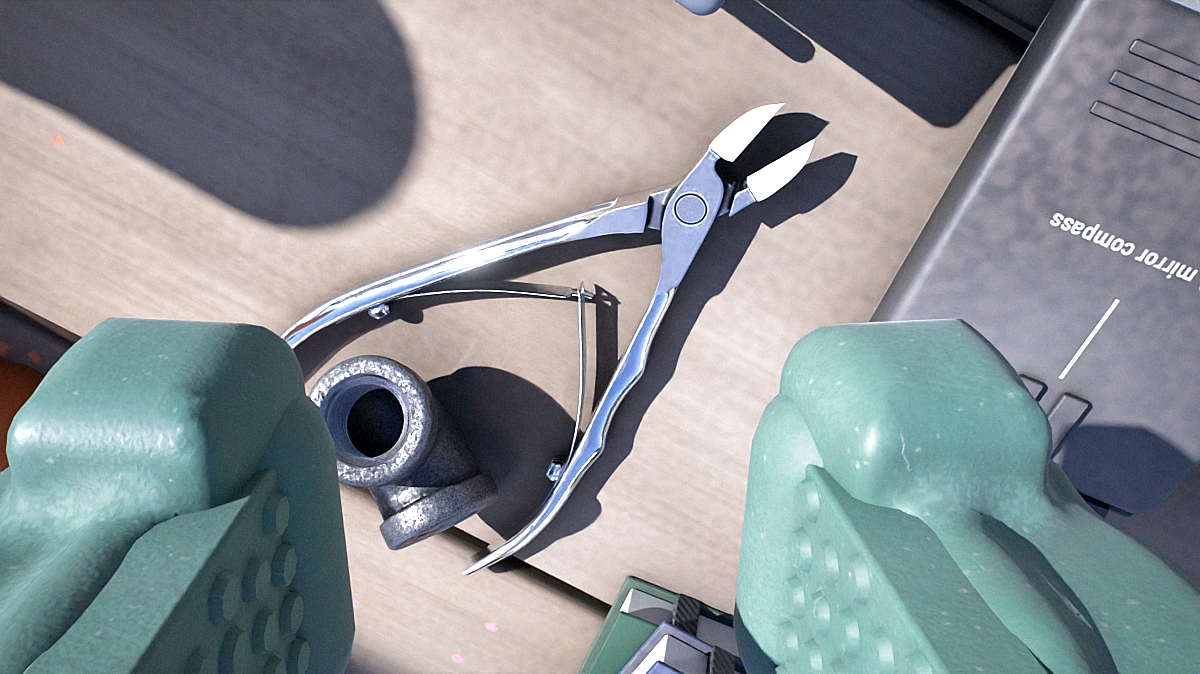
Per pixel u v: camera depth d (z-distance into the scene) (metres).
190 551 0.057
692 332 0.203
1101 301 0.168
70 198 0.214
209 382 0.062
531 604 0.249
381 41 0.185
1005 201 0.162
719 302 0.199
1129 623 0.055
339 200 0.202
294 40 0.187
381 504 0.209
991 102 0.171
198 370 0.062
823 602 0.065
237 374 0.064
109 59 0.196
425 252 0.205
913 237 0.185
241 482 0.063
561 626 0.251
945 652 0.051
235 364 0.064
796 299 0.195
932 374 0.064
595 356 0.210
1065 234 0.163
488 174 0.194
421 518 0.202
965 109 0.172
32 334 0.236
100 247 0.218
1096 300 0.168
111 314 0.227
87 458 0.060
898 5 0.166
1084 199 0.160
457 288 0.201
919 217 0.183
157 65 0.195
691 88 0.179
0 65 0.201
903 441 0.062
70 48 0.196
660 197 0.185
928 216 0.183
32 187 0.214
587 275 0.201
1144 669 0.052
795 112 0.178
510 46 0.181
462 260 0.196
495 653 0.260
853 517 0.062
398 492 0.205
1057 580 0.058
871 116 0.176
